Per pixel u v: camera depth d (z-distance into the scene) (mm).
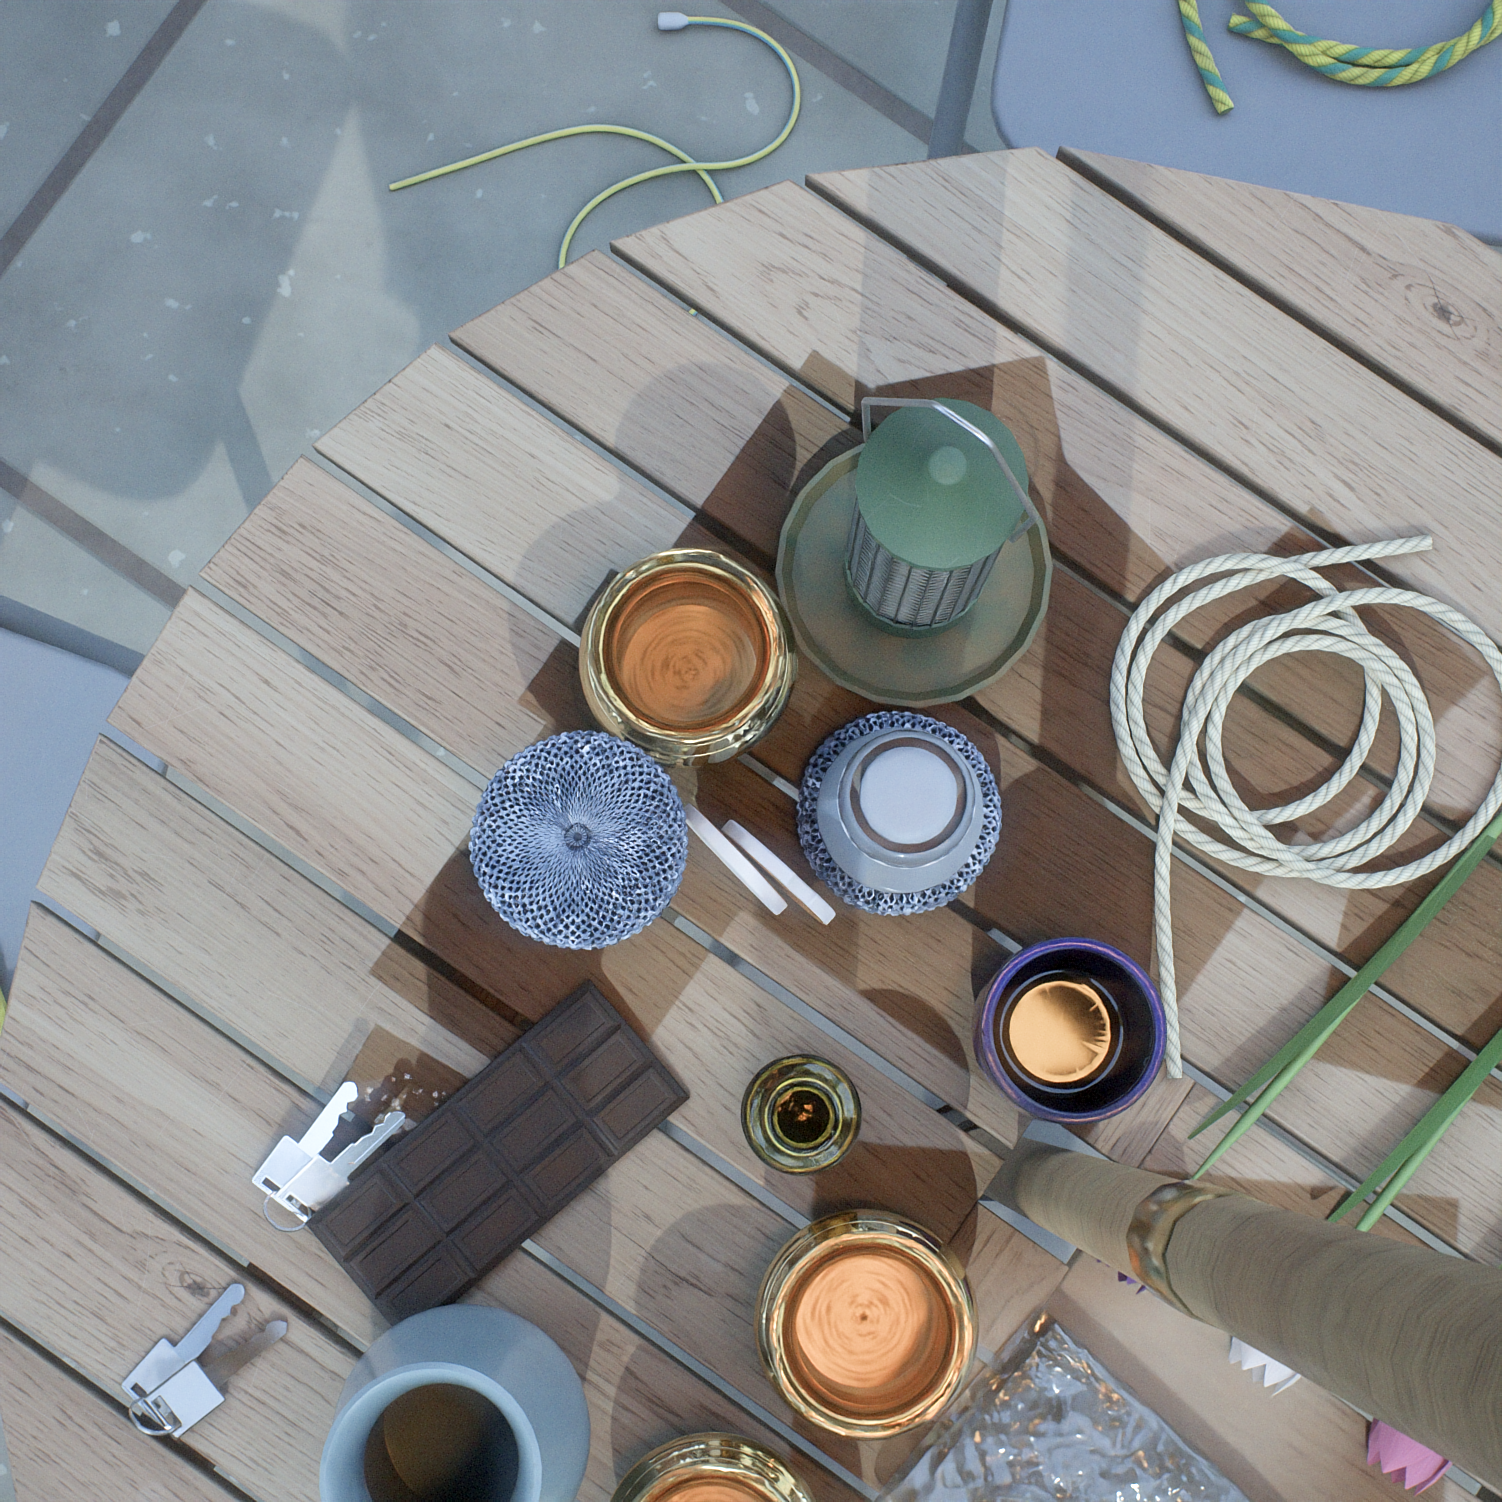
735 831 1326
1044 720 1386
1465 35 1679
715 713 1383
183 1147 1365
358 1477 1192
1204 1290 797
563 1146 1356
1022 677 1389
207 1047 1370
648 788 1277
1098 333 1407
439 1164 1352
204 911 1377
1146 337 1406
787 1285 1269
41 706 1656
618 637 1381
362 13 2170
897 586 1252
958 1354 1268
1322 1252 669
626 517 1397
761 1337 1306
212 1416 1352
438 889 1378
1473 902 1377
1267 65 1696
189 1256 1360
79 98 2163
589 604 1393
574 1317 1356
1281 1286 684
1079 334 1407
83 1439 1351
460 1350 1231
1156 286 1409
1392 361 1405
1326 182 1688
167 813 1382
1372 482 1399
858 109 2162
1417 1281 576
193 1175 1364
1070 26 1698
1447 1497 1348
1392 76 1684
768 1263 1359
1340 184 1688
